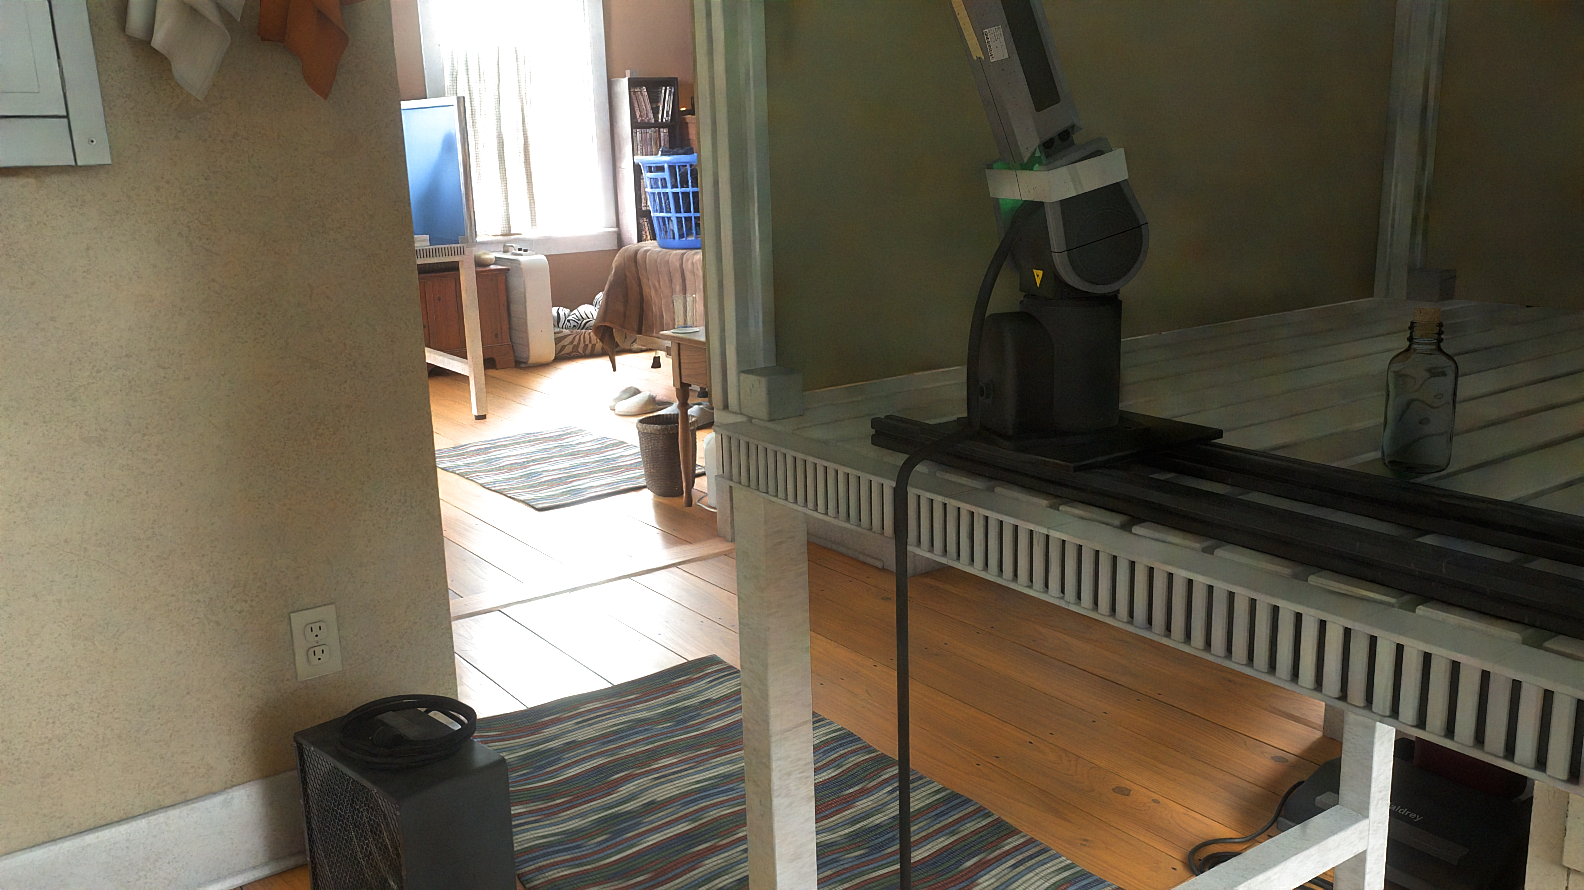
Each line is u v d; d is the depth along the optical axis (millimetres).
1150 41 1324
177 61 1759
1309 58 1472
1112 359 834
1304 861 1654
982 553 806
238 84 1893
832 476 922
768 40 1071
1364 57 1529
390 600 2156
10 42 1644
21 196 1764
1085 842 2108
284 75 1926
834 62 1111
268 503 2016
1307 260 1535
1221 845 2088
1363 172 1567
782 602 1110
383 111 2016
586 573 3457
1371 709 605
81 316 1828
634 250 5736
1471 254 1558
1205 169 1405
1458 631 588
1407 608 624
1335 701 617
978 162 1222
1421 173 1576
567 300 7331
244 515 1999
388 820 1745
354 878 1933
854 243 1156
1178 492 732
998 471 843
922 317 1216
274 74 1918
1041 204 811
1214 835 2117
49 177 1779
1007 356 820
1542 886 1720
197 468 1949
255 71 1903
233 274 1932
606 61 7224
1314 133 1501
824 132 1118
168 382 1906
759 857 1176
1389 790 1743
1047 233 809
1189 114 1376
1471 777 2064
